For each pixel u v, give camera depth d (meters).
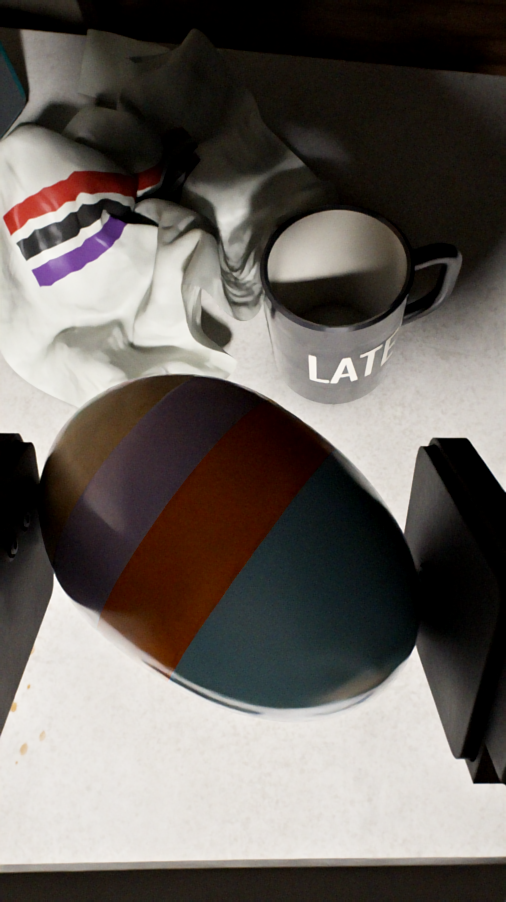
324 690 0.089
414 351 0.427
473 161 0.476
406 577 0.094
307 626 0.085
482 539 0.081
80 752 0.360
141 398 0.095
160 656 0.090
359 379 0.387
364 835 0.335
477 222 0.457
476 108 0.492
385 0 1.583
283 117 0.505
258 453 0.089
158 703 0.366
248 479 0.087
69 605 0.389
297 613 0.085
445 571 0.092
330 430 0.413
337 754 0.349
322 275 0.408
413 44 1.526
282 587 0.084
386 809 0.338
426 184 0.472
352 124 0.497
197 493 0.086
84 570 0.090
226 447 0.089
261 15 1.602
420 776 0.342
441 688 0.093
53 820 0.350
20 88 0.507
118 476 0.088
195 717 0.361
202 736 0.358
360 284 0.409
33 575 0.104
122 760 0.357
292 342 0.357
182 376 0.101
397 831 0.334
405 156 0.482
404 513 0.391
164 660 0.091
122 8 1.652
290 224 0.357
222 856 0.337
